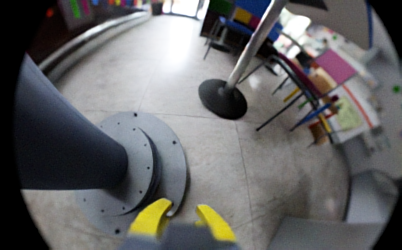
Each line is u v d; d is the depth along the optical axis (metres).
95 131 0.120
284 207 0.443
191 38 1.231
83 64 0.427
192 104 0.588
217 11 1.240
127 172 0.218
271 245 0.287
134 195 0.197
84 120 0.096
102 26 0.484
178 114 0.525
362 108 0.729
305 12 0.212
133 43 0.763
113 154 0.165
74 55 0.356
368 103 1.061
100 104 0.381
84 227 0.125
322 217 0.470
